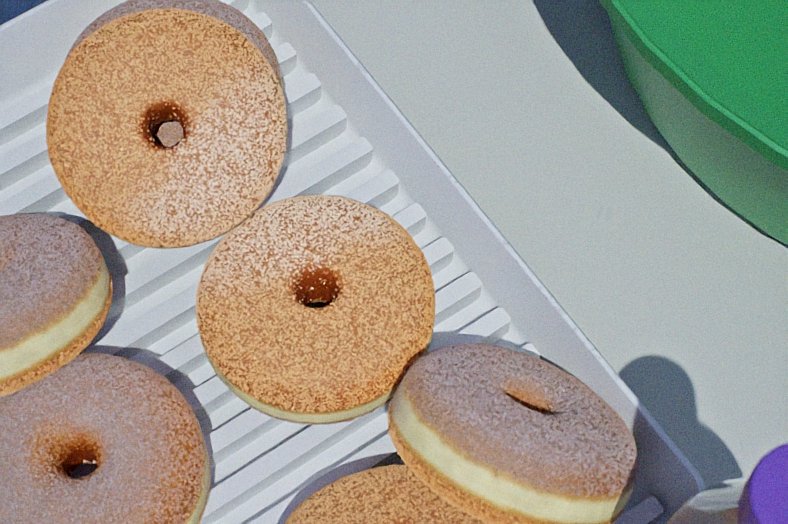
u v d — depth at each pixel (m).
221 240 0.695
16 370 0.641
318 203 0.697
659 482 0.677
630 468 0.631
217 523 0.687
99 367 0.664
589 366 0.680
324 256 0.684
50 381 0.659
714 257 0.748
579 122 0.778
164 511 0.640
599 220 0.756
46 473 0.644
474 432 0.608
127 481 0.641
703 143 0.707
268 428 0.702
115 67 0.674
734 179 0.710
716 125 0.675
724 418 0.714
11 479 0.641
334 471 0.685
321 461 0.699
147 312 0.729
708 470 0.704
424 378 0.631
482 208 0.758
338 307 0.675
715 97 0.628
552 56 0.794
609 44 0.798
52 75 0.777
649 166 0.768
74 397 0.656
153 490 0.641
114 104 0.673
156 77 0.675
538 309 0.694
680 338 0.730
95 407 0.654
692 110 0.687
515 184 0.763
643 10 0.647
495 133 0.775
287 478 0.696
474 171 0.766
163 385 0.665
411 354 0.673
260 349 0.666
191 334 0.725
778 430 0.712
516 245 0.750
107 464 0.647
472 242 0.718
